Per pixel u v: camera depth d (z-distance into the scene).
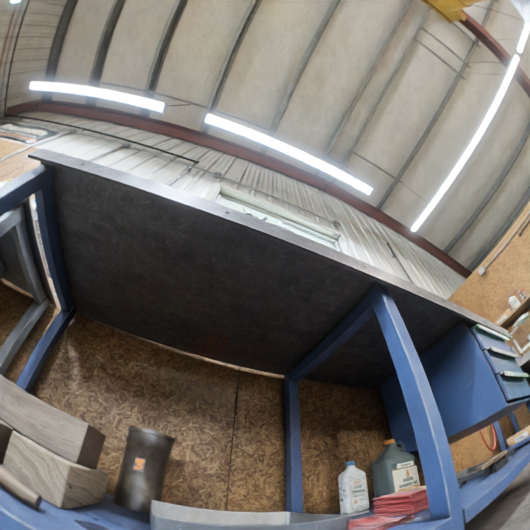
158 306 0.826
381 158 4.197
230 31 2.723
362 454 0.925
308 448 0.882
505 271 2.194
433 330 0.907
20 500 0.085
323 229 2.855
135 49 2.630
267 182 3.386
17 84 1.770
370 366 1.087
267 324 0.868
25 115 2.212
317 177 4.456
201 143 3.534
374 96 3.555
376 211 4.408
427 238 5.045
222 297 0.783
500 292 2.201
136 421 0.706
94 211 0.582
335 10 2.508
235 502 0.613
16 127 1.797
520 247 2.027
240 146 3.942
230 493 0.636
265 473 0.740
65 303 0.763
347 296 0.770
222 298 0.786
